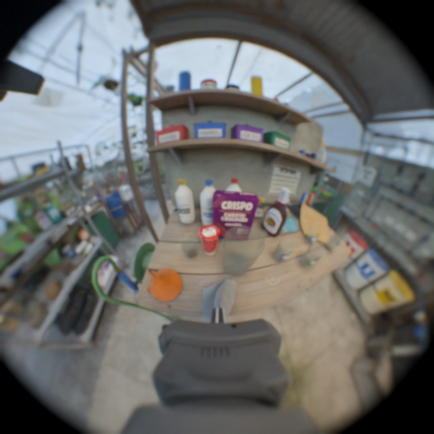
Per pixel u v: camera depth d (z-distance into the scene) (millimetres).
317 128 292
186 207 470
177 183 557
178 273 300
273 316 499
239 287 246
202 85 208
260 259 328
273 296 197
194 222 540
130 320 406
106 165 5982
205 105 318
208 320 166
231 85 197
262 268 293
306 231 399
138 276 427
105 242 700
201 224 525
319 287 544
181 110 326
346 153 488
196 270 306
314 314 323
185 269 308
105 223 1061
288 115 255
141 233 1587
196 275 289
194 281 270
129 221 1512
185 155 471
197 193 599
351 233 483
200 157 482
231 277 280
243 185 575
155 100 205
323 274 187
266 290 220
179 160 449
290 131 360
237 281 265
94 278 109
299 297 568
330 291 418
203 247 368
